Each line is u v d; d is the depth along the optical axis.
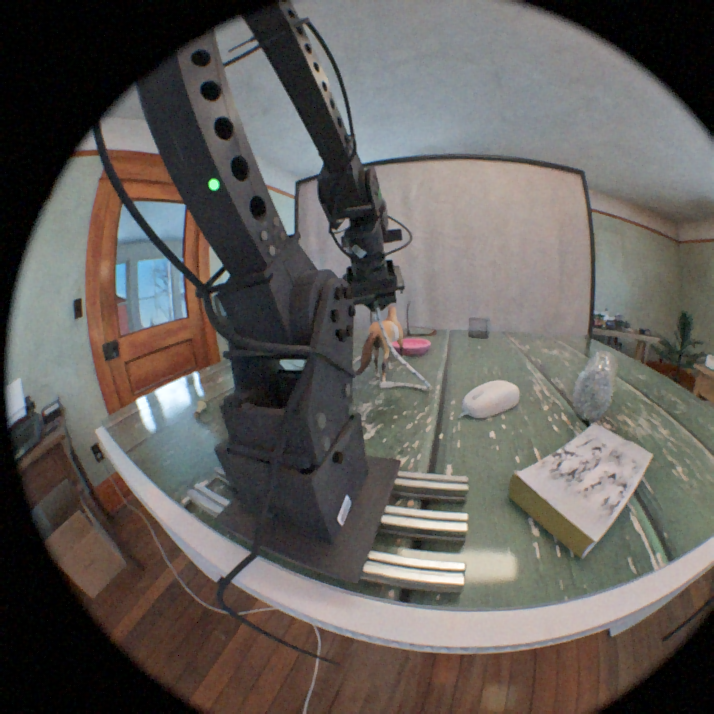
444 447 0.307
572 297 0.998
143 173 0.565
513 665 0.300
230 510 0.164
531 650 0.335
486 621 0.101
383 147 1.861
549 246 0.941
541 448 0.282
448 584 0.120
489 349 0.789
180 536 0.141
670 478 0.158
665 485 0.153
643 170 0.995
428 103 1.110
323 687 0.256
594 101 0.510
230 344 0.156
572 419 0.338
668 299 2.095
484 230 0.994
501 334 1.051
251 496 0.156
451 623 0.104
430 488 0.215
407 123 1.421
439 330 1.161
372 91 0.946
